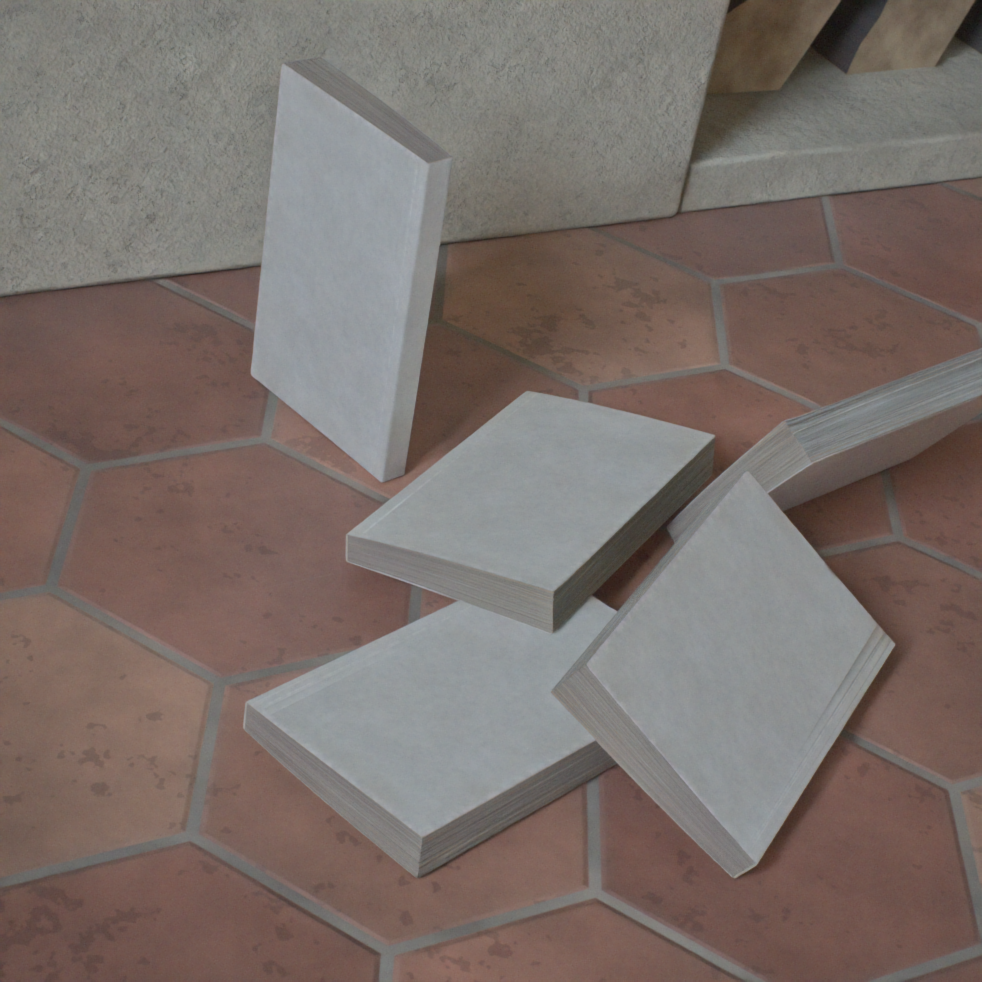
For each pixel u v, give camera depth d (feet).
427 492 3.429
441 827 2.829
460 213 4.178
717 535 3.225
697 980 2.797
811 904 2.942
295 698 3.020
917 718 3.298
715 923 2.883
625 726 2.926
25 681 3.034
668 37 4.173
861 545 3.640
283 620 3.233
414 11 3.861
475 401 3.795
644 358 4.005
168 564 3.293
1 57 3.530
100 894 2.744
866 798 3.133
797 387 4.014
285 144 3.462
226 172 3.868
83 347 3.725
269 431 3.617
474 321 4.009
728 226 4.479
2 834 2.797
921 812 3.129
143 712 3.024
